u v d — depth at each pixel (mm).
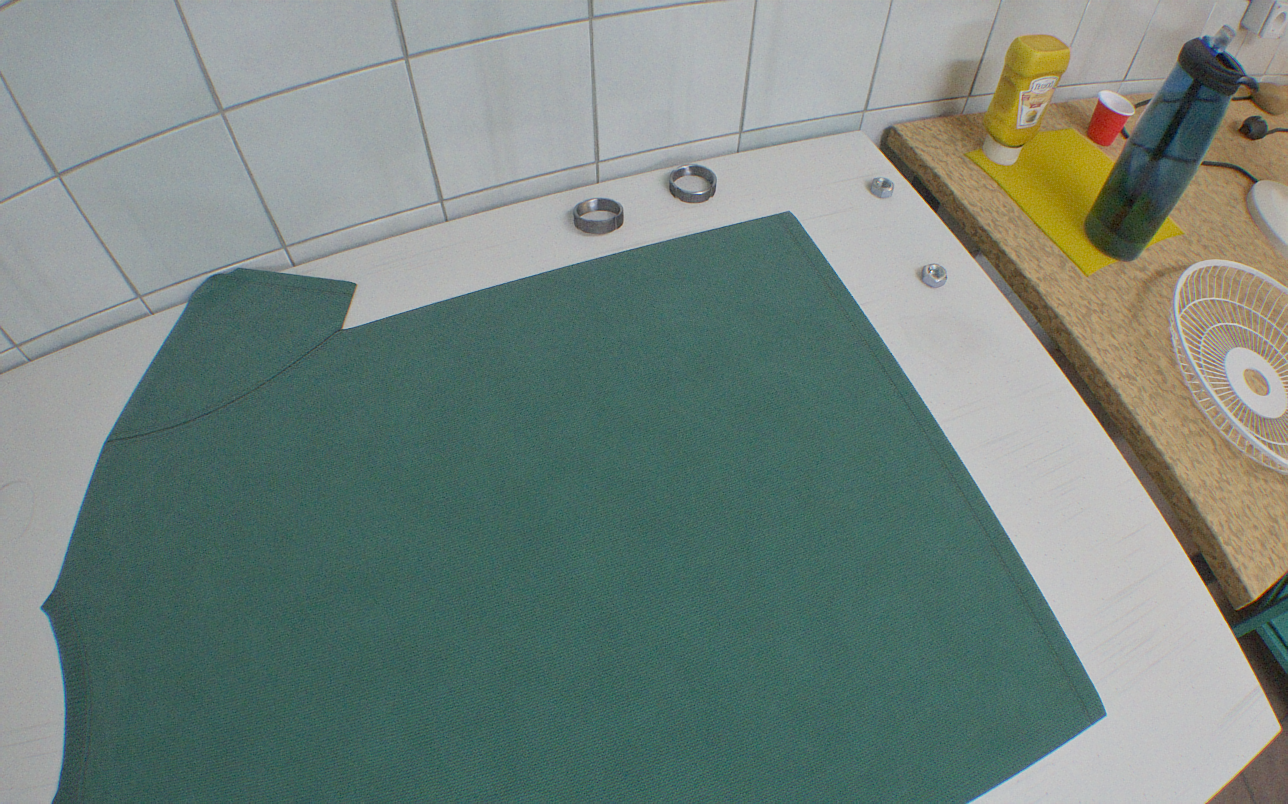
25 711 377
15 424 511
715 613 444
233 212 553
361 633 429
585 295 589
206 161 505
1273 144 818
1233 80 434
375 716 400
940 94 748
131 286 562
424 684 413
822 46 643
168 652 411
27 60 365
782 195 671
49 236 481
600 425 520
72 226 486
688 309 582
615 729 402
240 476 488
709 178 676
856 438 517
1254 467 509
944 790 379
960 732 399
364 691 408
